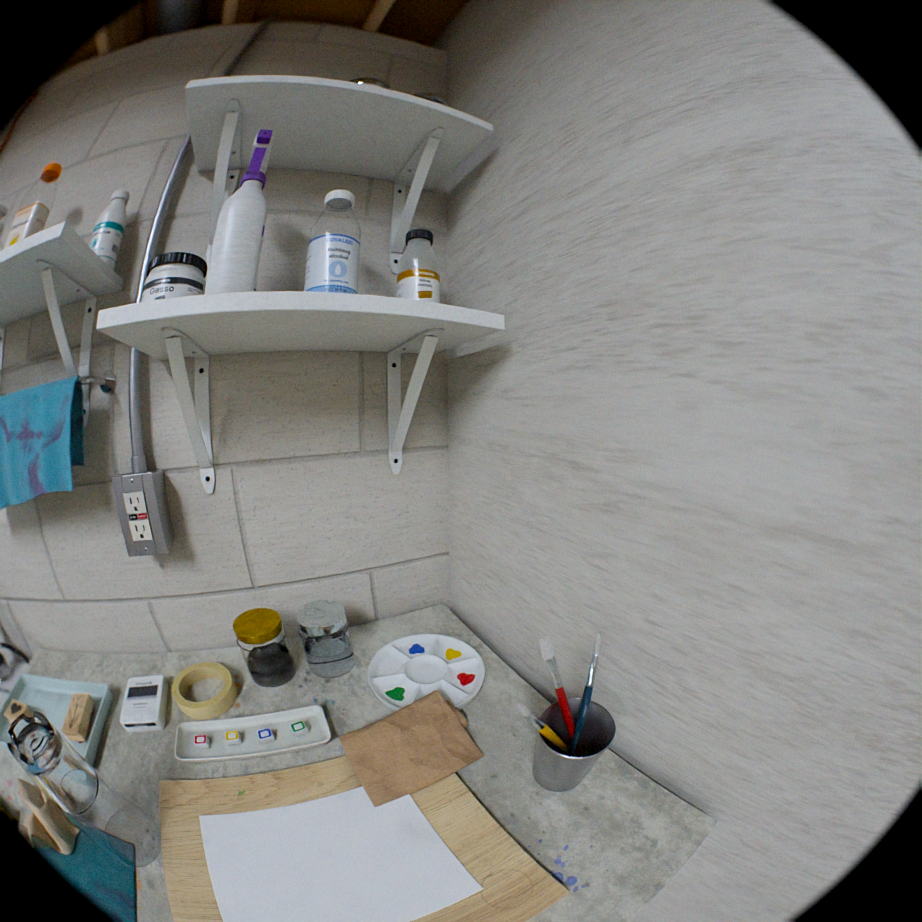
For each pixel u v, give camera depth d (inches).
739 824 3.69
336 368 18.16
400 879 4.58
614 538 11.52
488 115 13.34
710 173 5.26
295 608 18.82
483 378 18.25
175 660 13.58
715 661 7.39
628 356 10.19
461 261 18.80
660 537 9.73
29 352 6.85
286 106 7.97
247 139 9.48
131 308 6.63
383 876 4.63
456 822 7.25
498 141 13.34
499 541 18.36
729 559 7.42
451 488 22.88
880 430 3.03
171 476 14.07
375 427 19.97
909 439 2.16
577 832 6.31
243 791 6.88
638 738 9.63
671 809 5.97
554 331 13.13
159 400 13.11
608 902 2.77
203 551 15.48
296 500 18.15
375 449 20.18
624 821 6.23
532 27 6.77
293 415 17.36
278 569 18.02
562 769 7.94
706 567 8.13
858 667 2.71
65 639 9.28
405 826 6.97
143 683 10.02
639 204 8.05
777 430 5.95
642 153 6.97
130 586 12.84
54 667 7.10
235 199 8.61
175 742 7.72
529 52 8.29
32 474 6.92
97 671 9.39
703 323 7.46
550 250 12.37
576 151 9.38
